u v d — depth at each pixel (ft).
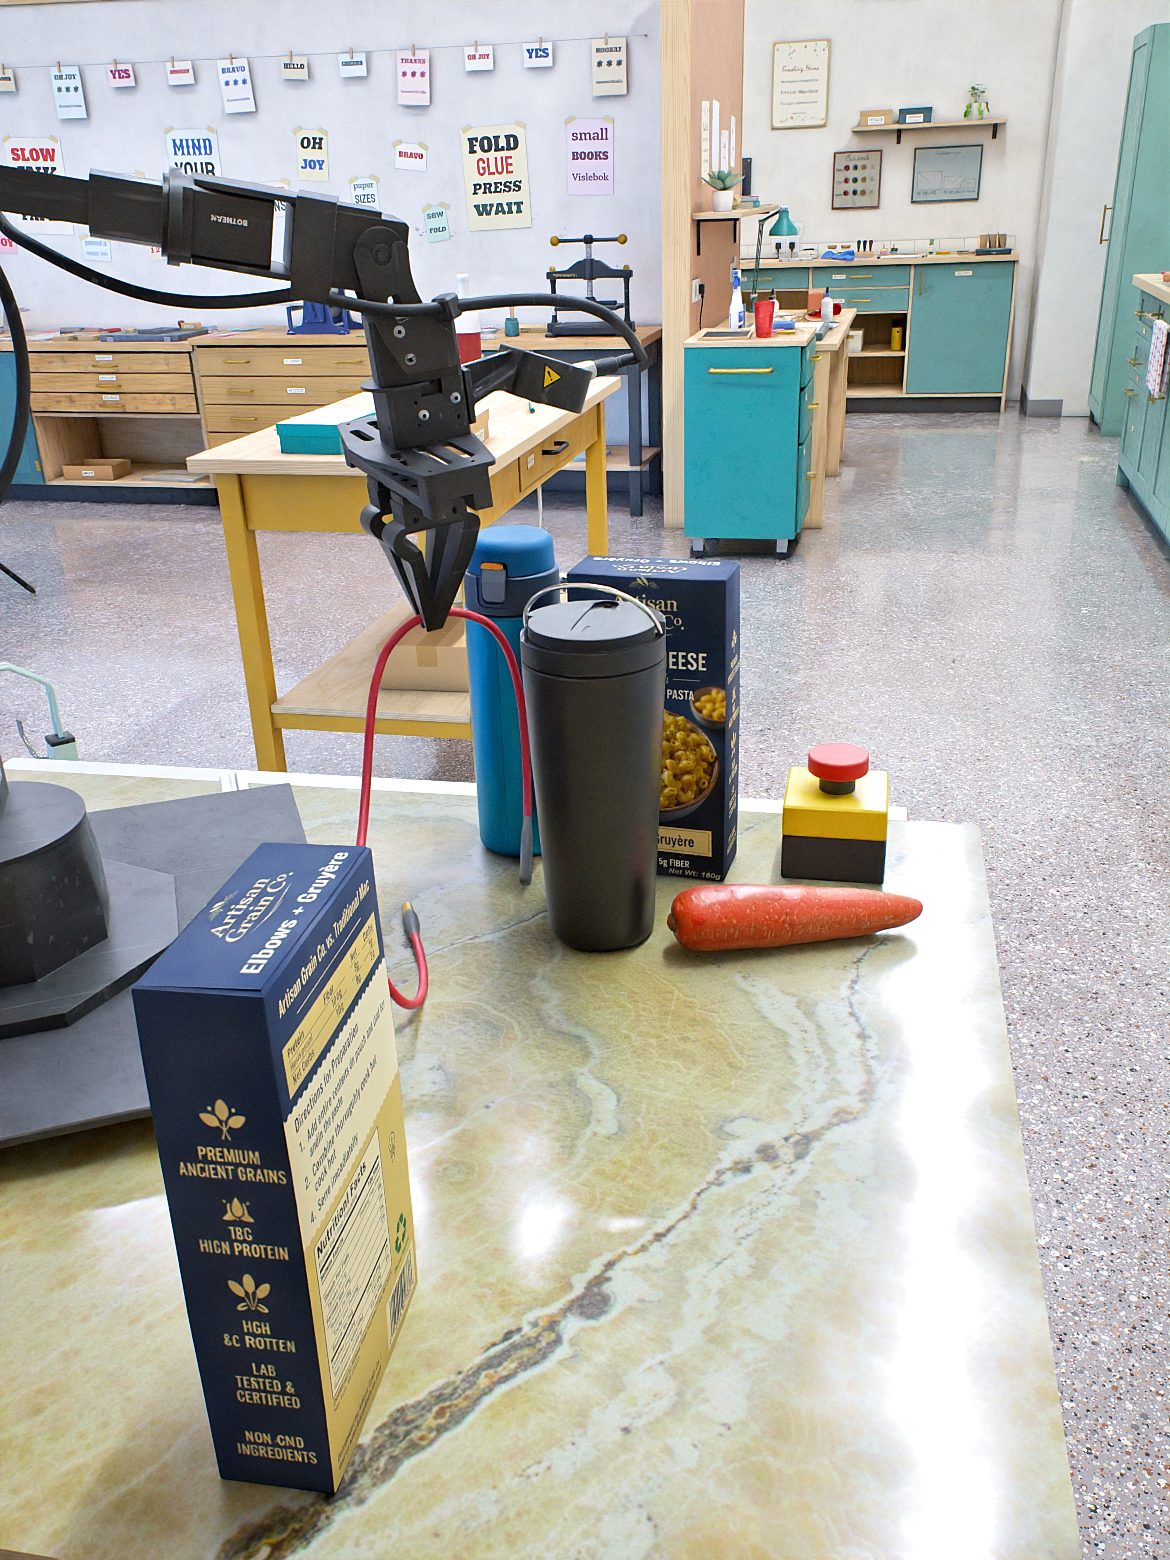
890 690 12.765
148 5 20.419
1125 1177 6.493
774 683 13.054
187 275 21.904
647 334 19.449
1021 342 28.401
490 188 20.302
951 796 10.527
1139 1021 7.669
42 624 15.706
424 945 2.766
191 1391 1.755
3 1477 1.652
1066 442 24.127
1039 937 8.540
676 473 18.873
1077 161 24.915
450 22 19.555
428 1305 1.871
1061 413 26.636
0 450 21.894
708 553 17.790
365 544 18.878
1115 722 11.829
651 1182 2.085
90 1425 1.714
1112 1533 4.830
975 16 26.356
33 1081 2.237
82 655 14.576
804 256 27.653
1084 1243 6.104
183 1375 1.779
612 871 2.616
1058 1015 7.745
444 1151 2.168
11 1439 1.701
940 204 27.734
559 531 19.233
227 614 15.866
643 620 2.522
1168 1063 7.304
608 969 2.657
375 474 2.565
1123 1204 6.325
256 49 20.306
